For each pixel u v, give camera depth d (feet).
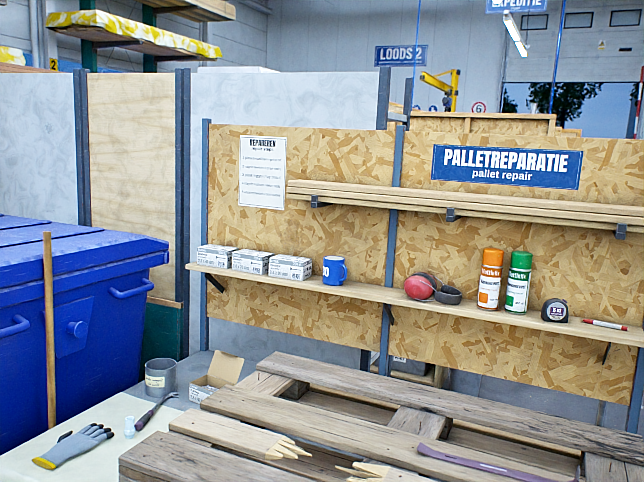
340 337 6.965
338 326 6.954
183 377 7.025
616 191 5.448
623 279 5.537
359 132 6.460
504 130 15.693
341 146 6.580
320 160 6.721
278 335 8.036
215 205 7.465
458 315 5.797
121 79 8.562
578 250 5.668
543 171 5.694
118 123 8.717
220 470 4.326
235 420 5.235
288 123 7.464
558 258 5.758
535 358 6.005
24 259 5.727
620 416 12.225
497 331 6.132
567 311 5.496
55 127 9.278
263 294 7.354
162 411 6.133
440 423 5.372
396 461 4.608
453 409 5.517
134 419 5.570
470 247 6.119
